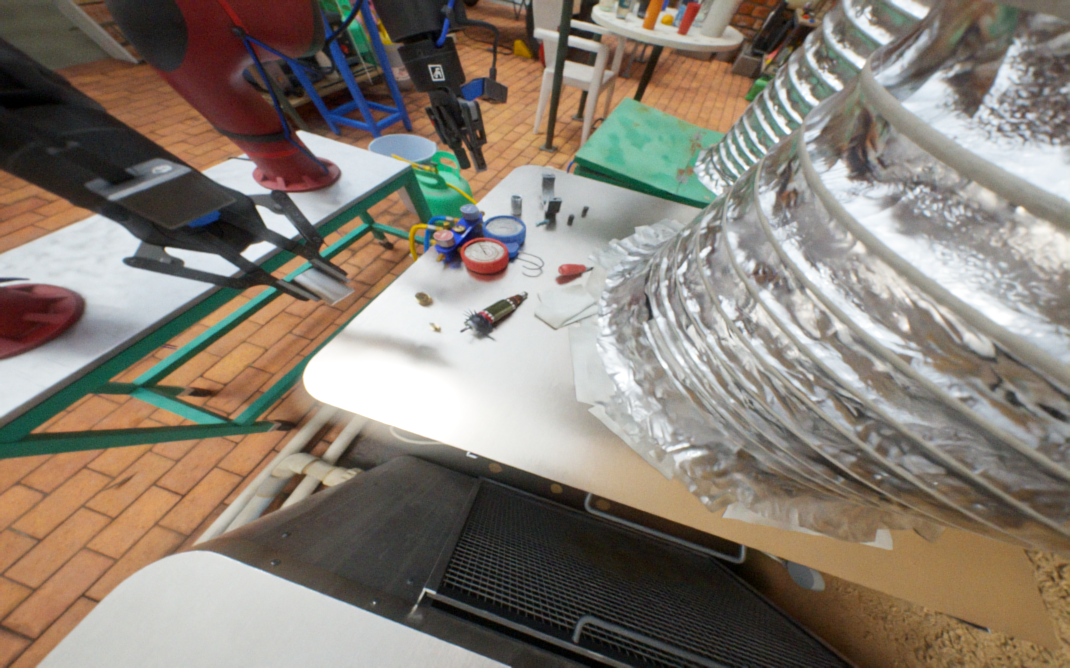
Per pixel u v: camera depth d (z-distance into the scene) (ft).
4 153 0.440
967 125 0.425
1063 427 0.419
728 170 2.863
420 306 1.552
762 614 1.798
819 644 1.646
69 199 0.511
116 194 0.403
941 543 1.212
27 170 0.461
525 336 1.525
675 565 2.161
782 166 0.778
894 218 0.504
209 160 4.984
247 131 1.727
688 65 10.808
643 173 2.983
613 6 4.787
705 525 1.151
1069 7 0.350
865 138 0.564
